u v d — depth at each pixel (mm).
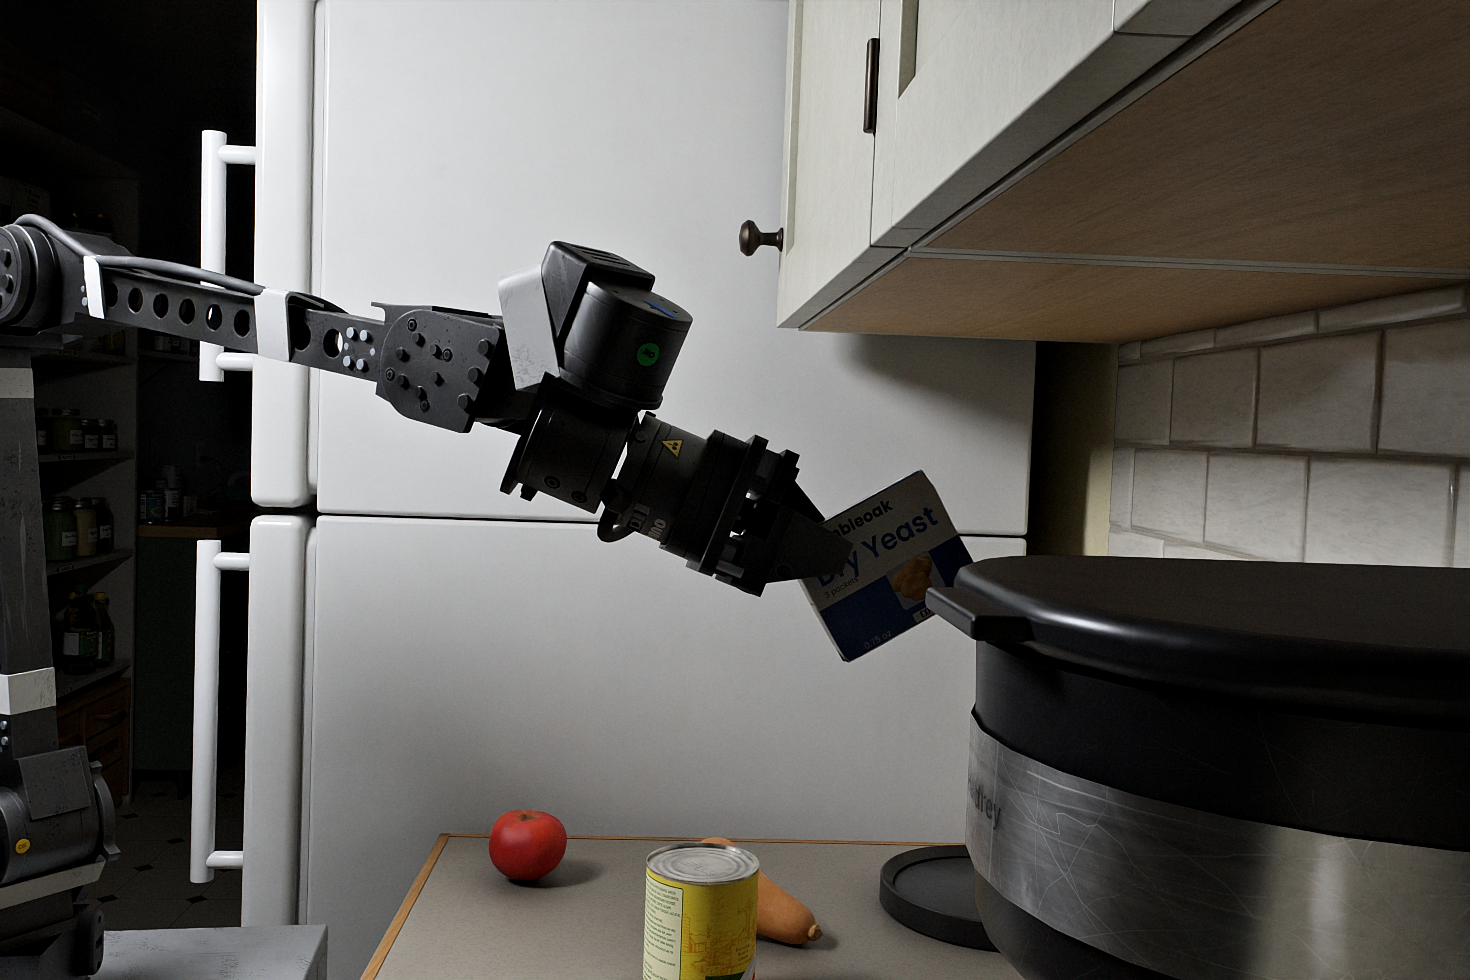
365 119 1185
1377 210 487
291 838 1220
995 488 1235
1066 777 313
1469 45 288
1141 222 529
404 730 1217
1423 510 709
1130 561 434
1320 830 275
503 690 1220
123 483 4067
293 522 1204
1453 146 382
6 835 870
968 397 1229
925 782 1247
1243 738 281
